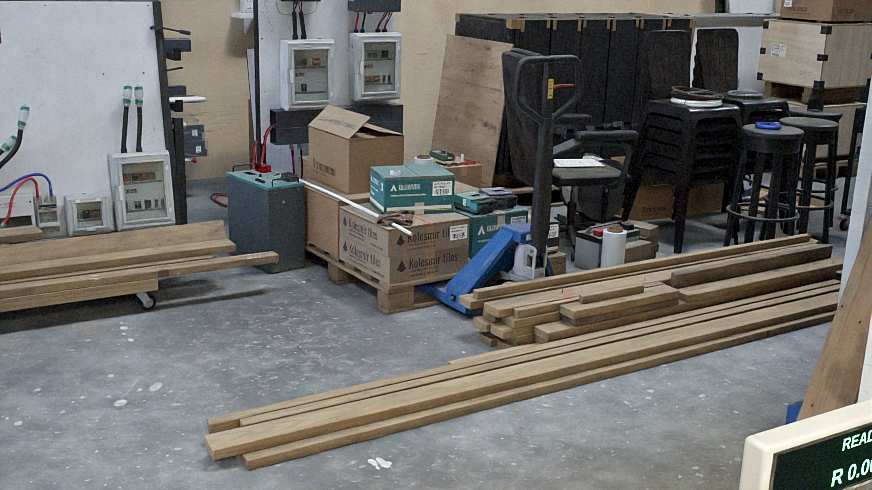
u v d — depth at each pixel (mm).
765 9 9741
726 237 5829
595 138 5417
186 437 3473
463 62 6812
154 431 3509
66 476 3195
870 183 3039
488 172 6548
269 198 5135
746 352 4386
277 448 3335
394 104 6330
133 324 4500
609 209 6416
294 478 3224
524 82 5424
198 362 4107
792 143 5550
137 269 4623
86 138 5294
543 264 4612
